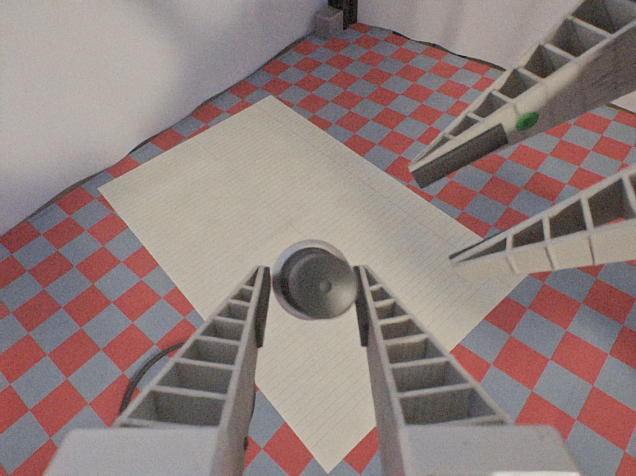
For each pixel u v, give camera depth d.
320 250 0.151
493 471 0.073
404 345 0.113
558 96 0.138
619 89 0.140
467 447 0.077
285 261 0.157
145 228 0.554
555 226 0.122
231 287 0.493
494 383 0.413
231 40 0.686
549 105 0.140
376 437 0.390
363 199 0.563
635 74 0.137
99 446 0.078
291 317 0.466
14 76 0.491
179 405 0.097
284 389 0.420
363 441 0.389
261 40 0.740
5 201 0.547
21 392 0.435
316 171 0.599
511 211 0.537
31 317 0.486
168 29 0.601
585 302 0.458
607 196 0.115
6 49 0.471
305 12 0.788
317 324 0.460
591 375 0.412
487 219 0.531
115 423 0.087
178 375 0.107
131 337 0.464
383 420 0.103
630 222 0.104
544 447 0.077
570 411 0.394
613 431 0.383
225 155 0.630
